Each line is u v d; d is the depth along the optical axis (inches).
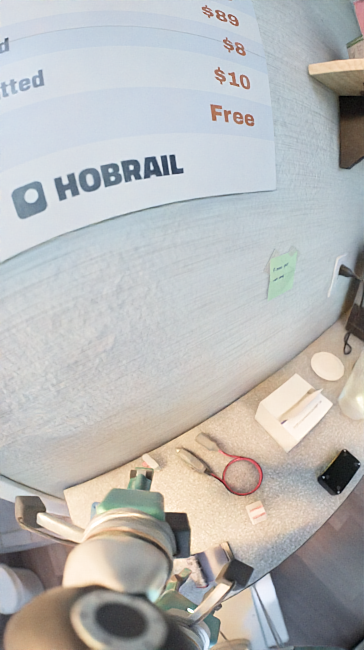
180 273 9.28
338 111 7.76
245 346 15.27
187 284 9.78
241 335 14.24
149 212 7.17
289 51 4.34
